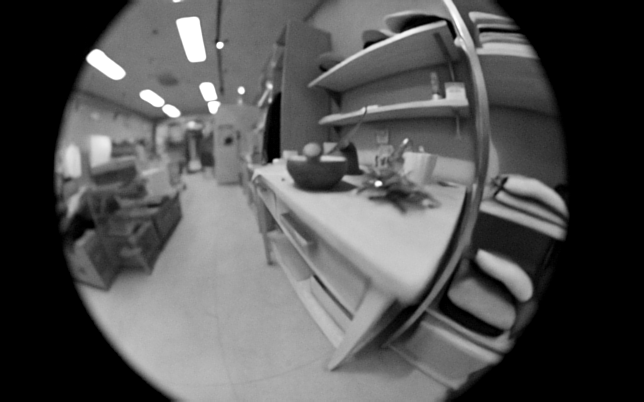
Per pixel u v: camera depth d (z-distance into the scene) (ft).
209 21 2.994
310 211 0.745
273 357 1.192
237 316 1.861
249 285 2.714
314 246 0.953
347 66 2.111
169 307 1.399
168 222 3.830
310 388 0.684
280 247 3.028
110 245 1.229
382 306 0.450
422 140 1.936
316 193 1.056
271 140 3.473
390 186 0.815
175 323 1.141
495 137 0.878
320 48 3.274
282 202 1.478
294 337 1.625
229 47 5.590
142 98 6.738
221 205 7.285
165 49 3.268
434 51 1.062
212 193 9.274
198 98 12.189
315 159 0.997
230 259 3.466
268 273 3.181
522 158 0.531
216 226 5.102
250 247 4.144
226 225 5.288
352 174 1.741
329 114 3.951
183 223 4.848
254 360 1.067
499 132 0.805
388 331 1.564
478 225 1.180
